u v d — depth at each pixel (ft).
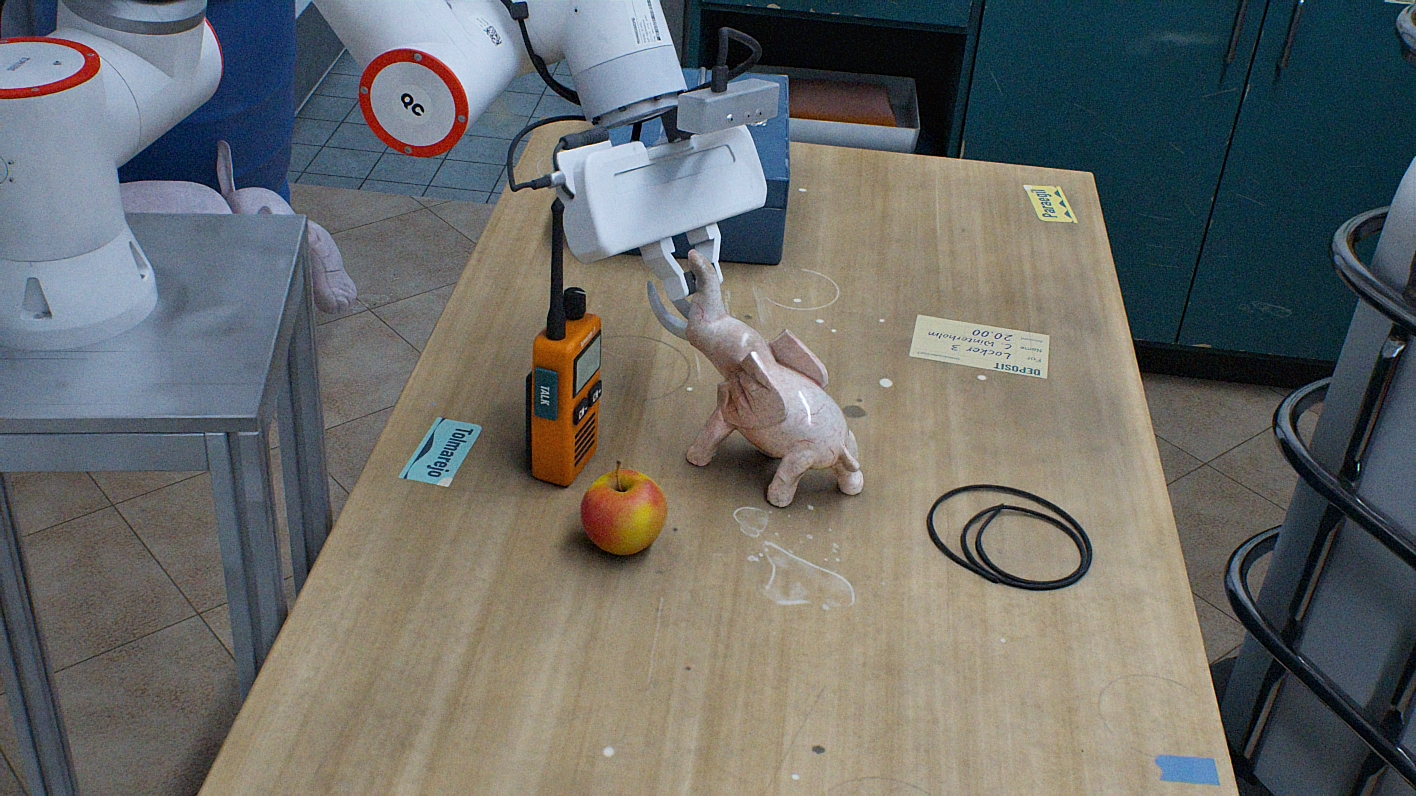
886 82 10.299
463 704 3.219
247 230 4.666
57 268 3.992
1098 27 8.813
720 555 3.675
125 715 7.164
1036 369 4.463
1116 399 4.356
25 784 6.790
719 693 3.290
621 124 3.839
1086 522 3.869
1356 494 4.984
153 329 4.169
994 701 3.319
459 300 4.597
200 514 8.422
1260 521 8.944
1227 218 9.351
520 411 4.130
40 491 8.506
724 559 3.664
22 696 5.585
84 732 7.062
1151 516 3.906
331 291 9.472
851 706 3.281
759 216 4.795
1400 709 4.991
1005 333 4.623
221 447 3.904
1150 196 9.331
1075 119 9.124
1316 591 5.275
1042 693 3.349
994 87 9.075
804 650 3.417
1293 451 5.195
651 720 3.212
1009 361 4.491
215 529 8.323
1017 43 8.917
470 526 3.710
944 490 3.946
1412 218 4.723
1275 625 5.577
